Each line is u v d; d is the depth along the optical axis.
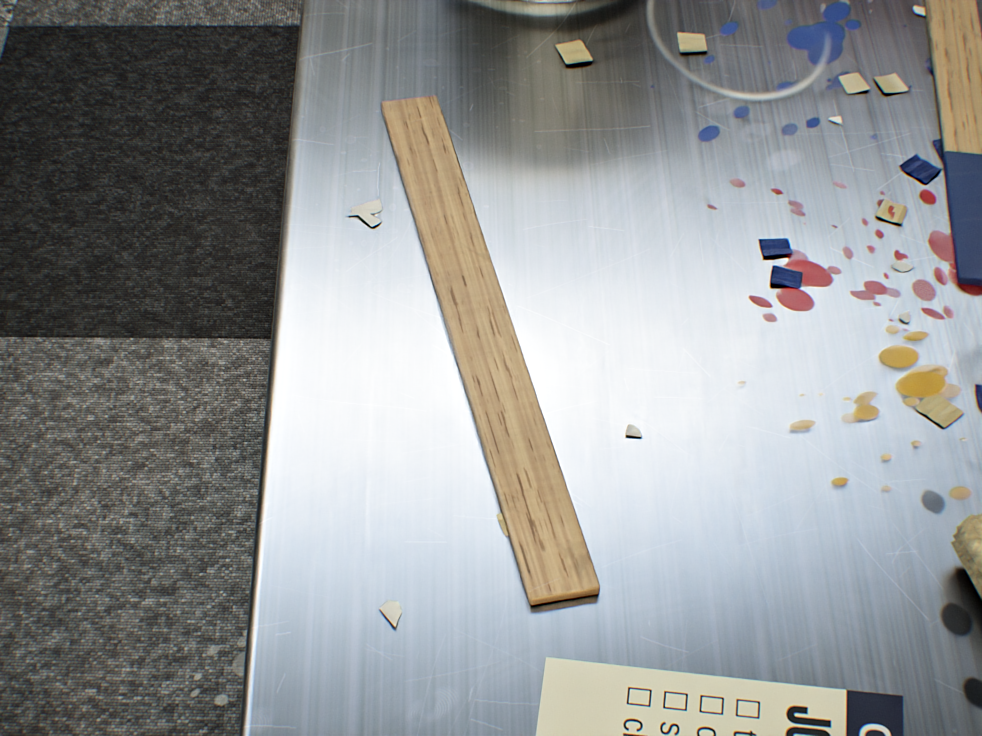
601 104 0.741
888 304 0.670
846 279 0.678
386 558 0.587
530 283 0.671
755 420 0.630
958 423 0.632
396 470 0.611
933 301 0.672
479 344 0.644
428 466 0.612
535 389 0.637
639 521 0.600
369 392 0.633
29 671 1.565
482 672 0.559
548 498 0.600
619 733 0.543
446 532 0.594
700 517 0.601
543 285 0.671
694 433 0.626
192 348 1.824
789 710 0.550
